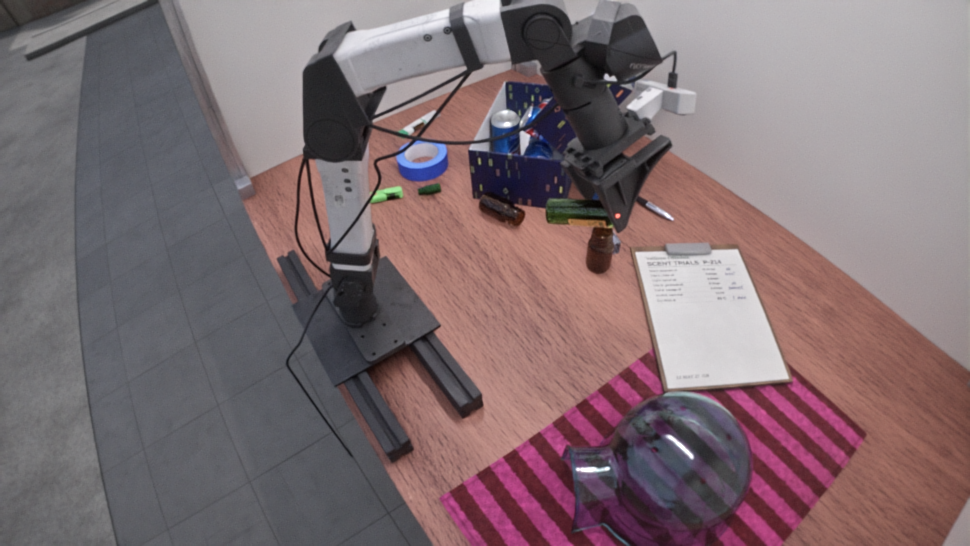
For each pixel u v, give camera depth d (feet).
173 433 5.109
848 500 1.995
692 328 2.718
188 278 6.743
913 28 1.907
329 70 1.562
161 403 5.376
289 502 4.586
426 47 1.584
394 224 3.496
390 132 1.745
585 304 2.931
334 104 1.665
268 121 3.823
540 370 2.662
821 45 2.384
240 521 4.443
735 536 1.970
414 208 3.594
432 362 2.585
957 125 1.931
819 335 2.642
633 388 2.532
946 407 2.218
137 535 4.280
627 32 1.540
